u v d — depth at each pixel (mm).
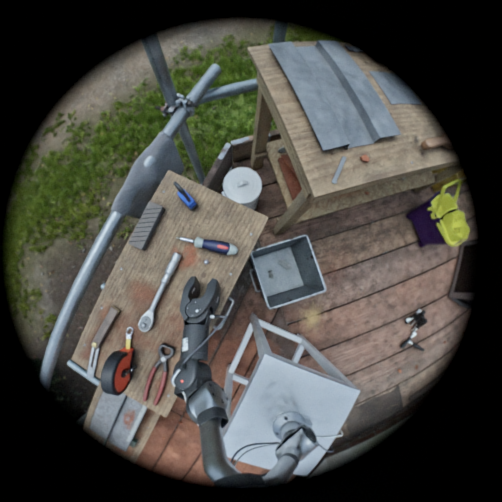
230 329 1293
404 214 1379
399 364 1266
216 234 647
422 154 577
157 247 642
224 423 366
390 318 1301
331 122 553
